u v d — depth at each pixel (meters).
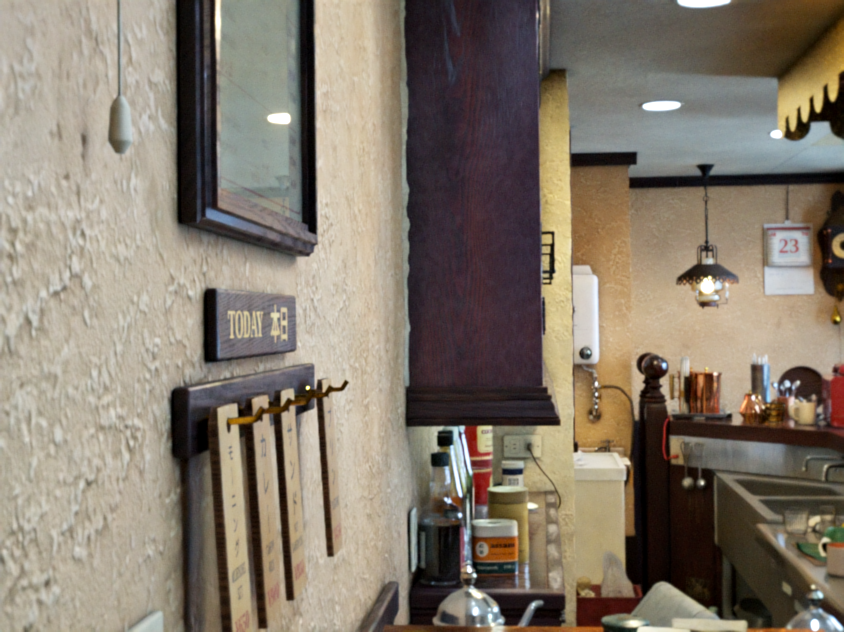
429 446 2.761
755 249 6.432
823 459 4.499
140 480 0.768
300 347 1.288
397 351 2.178
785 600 3.501
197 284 0.904
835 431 4.666
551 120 3.644
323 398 1.226
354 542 1.654
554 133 3.643
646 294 6.493
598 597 4.457
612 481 4.760
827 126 4.809
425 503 2.664
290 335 1.182
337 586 1.515
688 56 3.487
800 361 6.403
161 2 0.825
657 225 6.489
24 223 0.600
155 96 0.810
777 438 4.870
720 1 2.866
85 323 0.679
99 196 0.704
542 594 2.270
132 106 0.763
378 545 1.883
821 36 3.215
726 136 5.049
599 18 3.032
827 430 4.712
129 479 0.748
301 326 1.295
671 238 6.480
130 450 0.750
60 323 0.643
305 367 1.245
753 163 5.953
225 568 0.846
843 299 6.380
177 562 0.843
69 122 0.659
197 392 0.852
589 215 5.532
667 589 2.769
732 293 6.444
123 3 0.748
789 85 3.639
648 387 5.741
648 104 4.234
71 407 0.657
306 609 1.298
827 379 4.919
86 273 0.682
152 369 0.796
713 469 5.148
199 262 0.910
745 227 6.438
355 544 1.662
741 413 5.274
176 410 0.833
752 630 1.729
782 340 6.414
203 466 0.912
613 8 2.935
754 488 4.839
